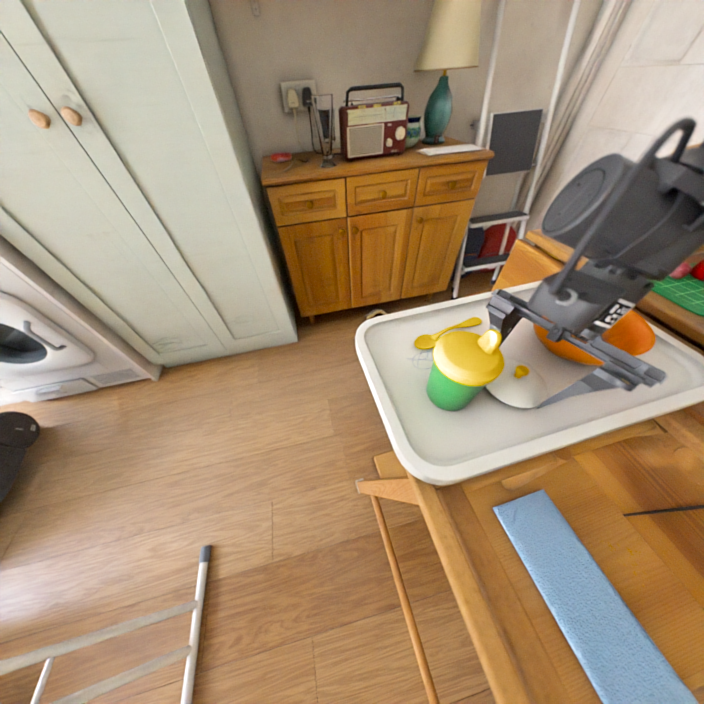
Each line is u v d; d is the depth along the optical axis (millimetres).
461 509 261
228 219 837
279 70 949
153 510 901
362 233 1099
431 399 302
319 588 741
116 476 987
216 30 836
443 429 282
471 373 228
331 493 907
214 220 830
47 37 508
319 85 1003
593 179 187
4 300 813
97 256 832
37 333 919
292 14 859
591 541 373
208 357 1367
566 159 1320
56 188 683
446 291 1680
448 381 250
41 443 1098
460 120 1199
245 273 999
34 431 1098
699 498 392
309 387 1221
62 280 857
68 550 835
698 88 870
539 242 586
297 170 919
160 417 1153
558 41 1065
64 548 839
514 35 1021
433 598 715
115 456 1041
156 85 587
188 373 1320
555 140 1314
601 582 337
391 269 1282
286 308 1195
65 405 1225
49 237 763
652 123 993
